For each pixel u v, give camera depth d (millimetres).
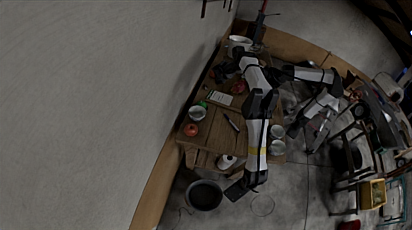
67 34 86
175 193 1150
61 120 116
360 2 1131
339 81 414
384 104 1881
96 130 189
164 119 532
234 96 879
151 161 499
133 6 162
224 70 661
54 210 82
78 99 139
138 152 372
